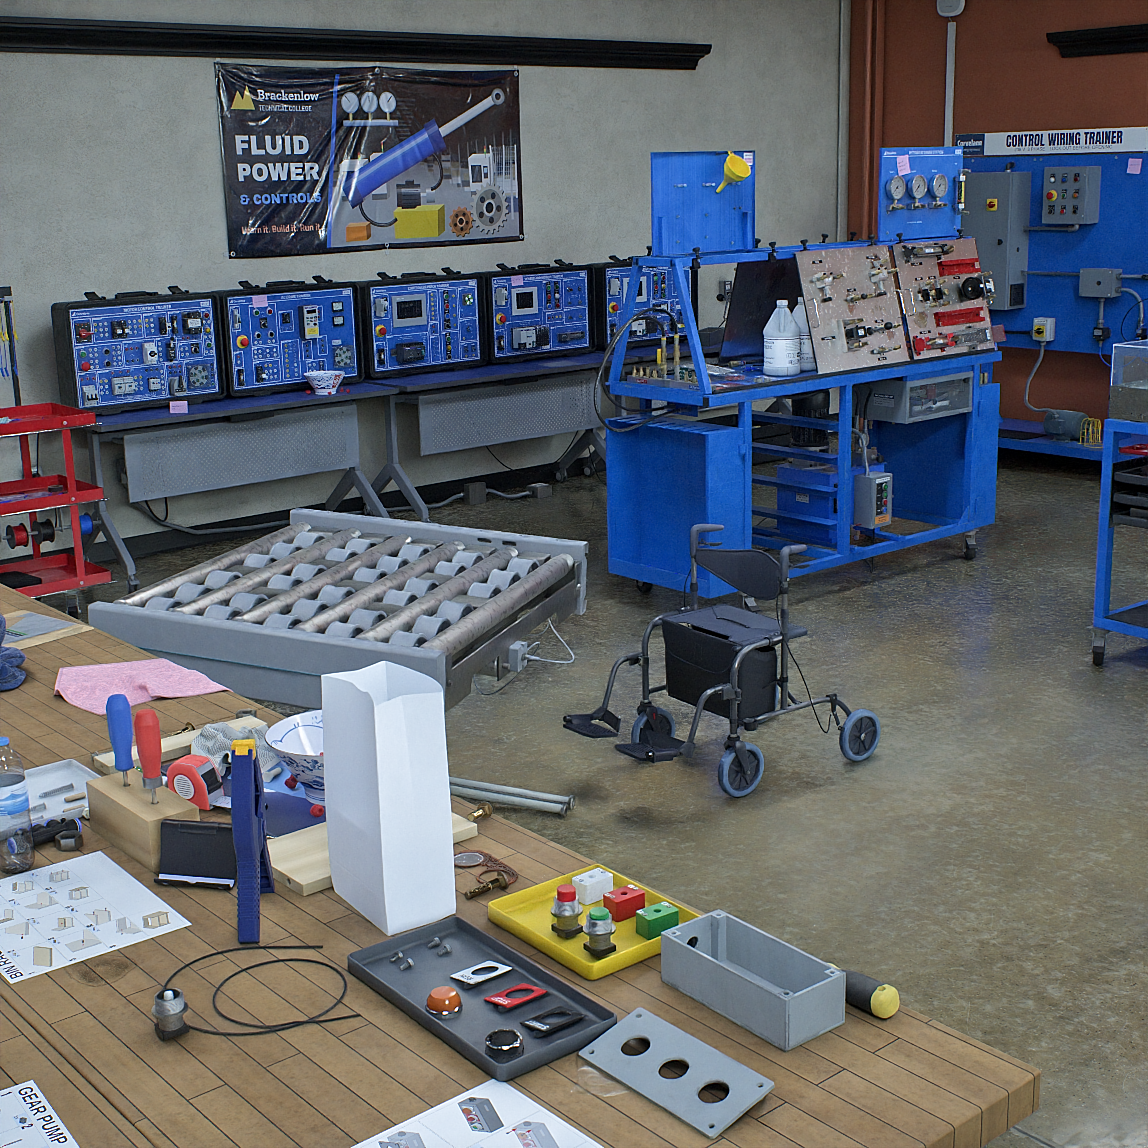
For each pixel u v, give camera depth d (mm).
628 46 8982
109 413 7061
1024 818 4365
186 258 7565
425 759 1839
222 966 1790
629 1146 1442
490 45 8381
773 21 9803
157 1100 1533
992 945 3667
